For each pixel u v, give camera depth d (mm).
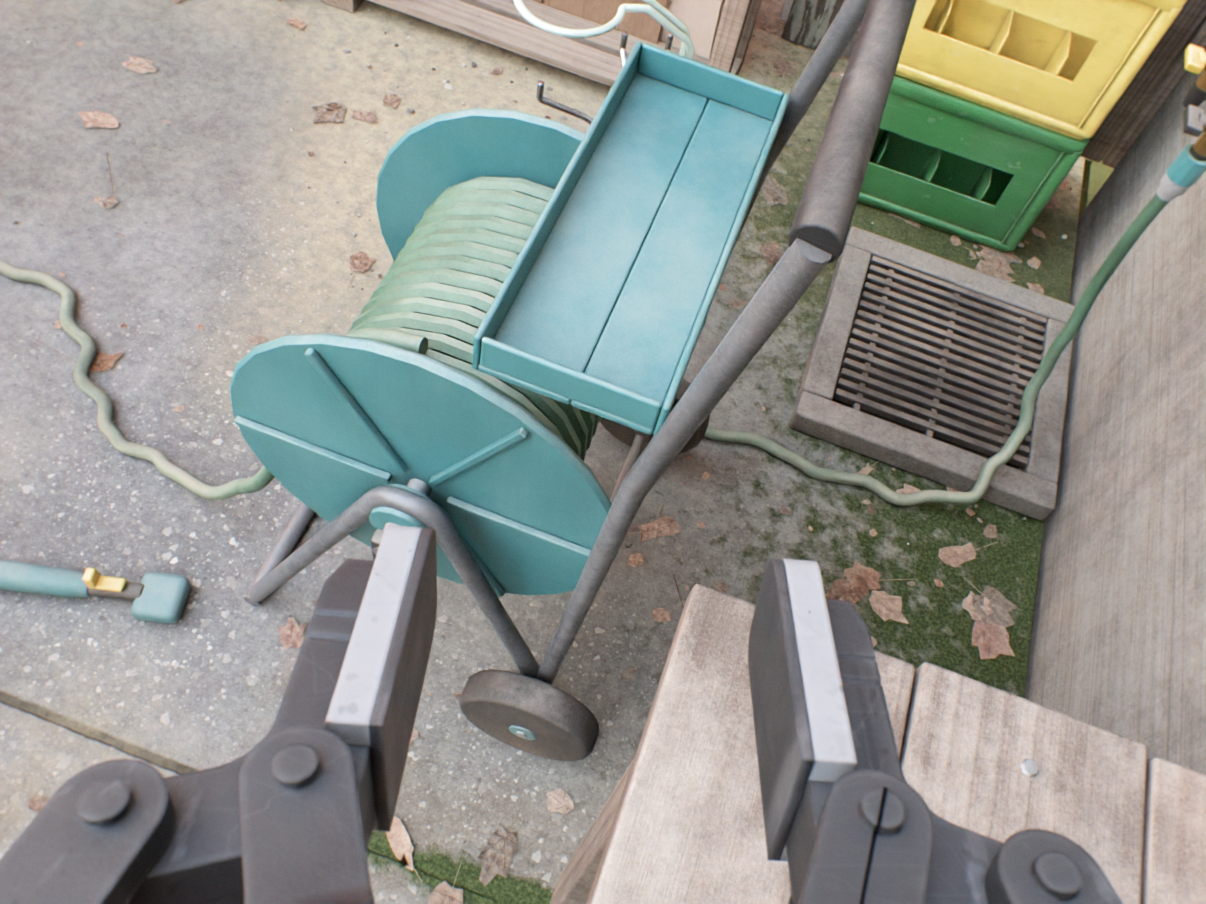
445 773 1241
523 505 954
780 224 1829
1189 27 1738
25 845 101
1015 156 1710
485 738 1271
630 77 930
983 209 1814
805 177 1904
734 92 931
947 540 1529
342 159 1749
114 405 1435
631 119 916
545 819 1231
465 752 1258
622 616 1385
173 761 1201
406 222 1176
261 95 1800
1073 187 2010
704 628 480
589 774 1267
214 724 1230
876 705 132
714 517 1489
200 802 112
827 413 1562
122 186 1644
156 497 1372
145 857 103
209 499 1322
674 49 1958
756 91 923
